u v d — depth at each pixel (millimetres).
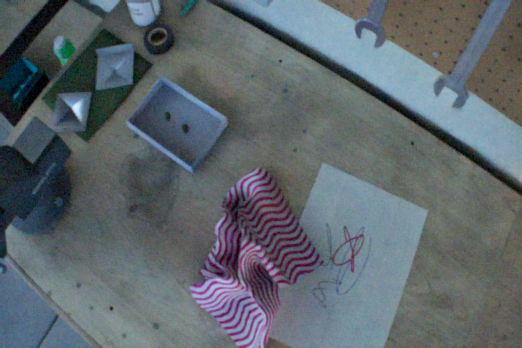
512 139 757
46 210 772
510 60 555
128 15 945
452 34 592
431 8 581
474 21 549
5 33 840
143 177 811
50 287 736
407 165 819
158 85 863
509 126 741
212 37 920
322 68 892
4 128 1727
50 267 749
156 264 755
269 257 712
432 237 771
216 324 720
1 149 702
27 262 751
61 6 914
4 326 1549
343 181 807
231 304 728
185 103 860
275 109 859
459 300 729
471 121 796
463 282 741
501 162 818
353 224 779
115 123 850
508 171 822
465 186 804
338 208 790
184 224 780
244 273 699
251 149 830
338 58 902
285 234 773
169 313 725
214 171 815
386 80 864
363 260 757
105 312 723
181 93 862
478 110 765
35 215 766
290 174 813
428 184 806
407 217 783
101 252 761
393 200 795
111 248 763
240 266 693
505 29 523
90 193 799
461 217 783
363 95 871
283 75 886
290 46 985
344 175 811
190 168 794
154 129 840
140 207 791
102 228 776
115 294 735
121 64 891
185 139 833
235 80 882
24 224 762
